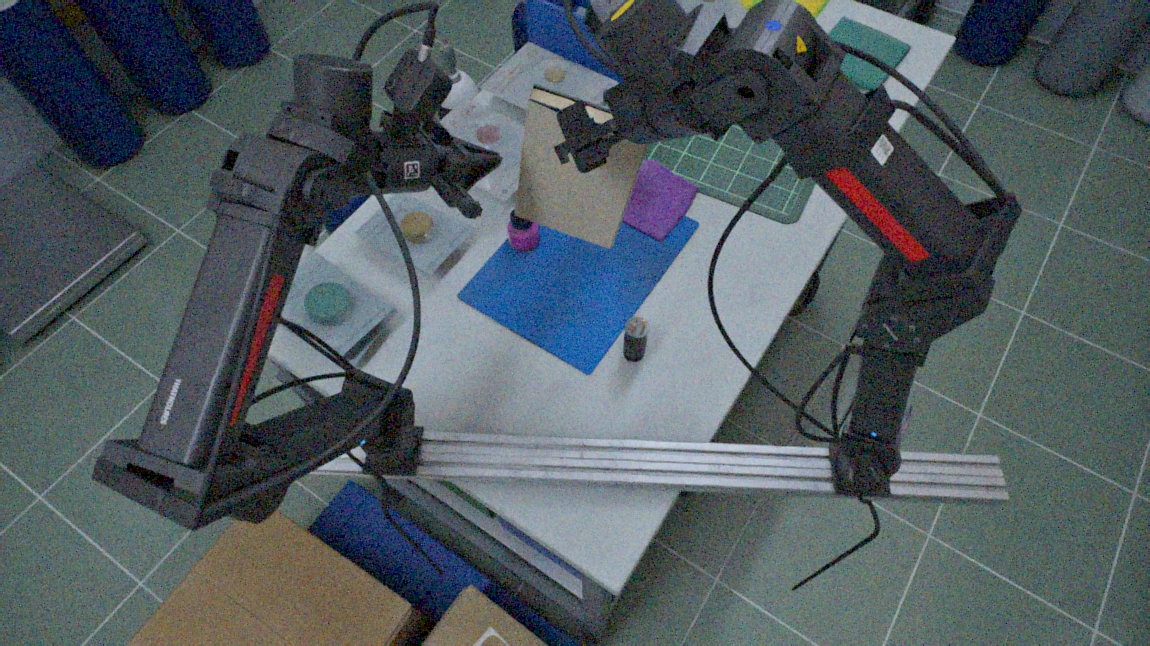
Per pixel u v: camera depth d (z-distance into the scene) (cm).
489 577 174.6
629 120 60.0
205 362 51.3
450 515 162.3
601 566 88.6
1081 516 180.9
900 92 129.9
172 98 247.6
